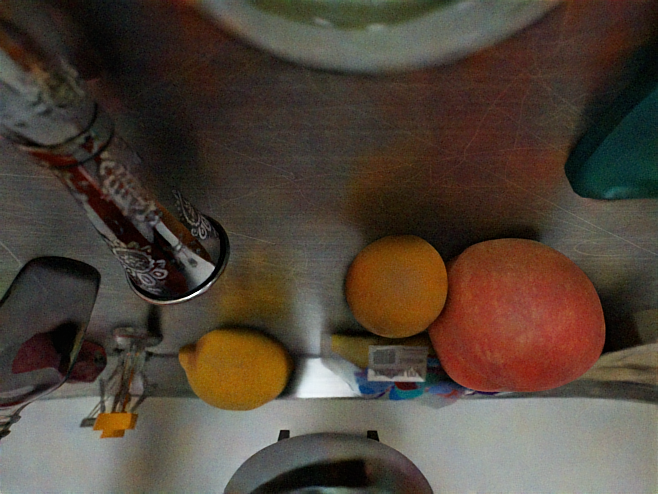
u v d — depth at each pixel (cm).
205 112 12.0
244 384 30.1
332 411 44.4
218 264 15.7
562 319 14.9
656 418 44.0
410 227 18.4
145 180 11.3
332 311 30.4
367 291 16.3
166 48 10.0
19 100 7.6
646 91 10.6
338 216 17.6
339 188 15.6
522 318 15.1
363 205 16.7
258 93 11.4
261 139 13.1
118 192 10.6
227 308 29.7
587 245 20.1
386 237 18.0
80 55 10.3
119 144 10.3
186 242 13.6
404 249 16.6
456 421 43.7
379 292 16.0
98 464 42.1
